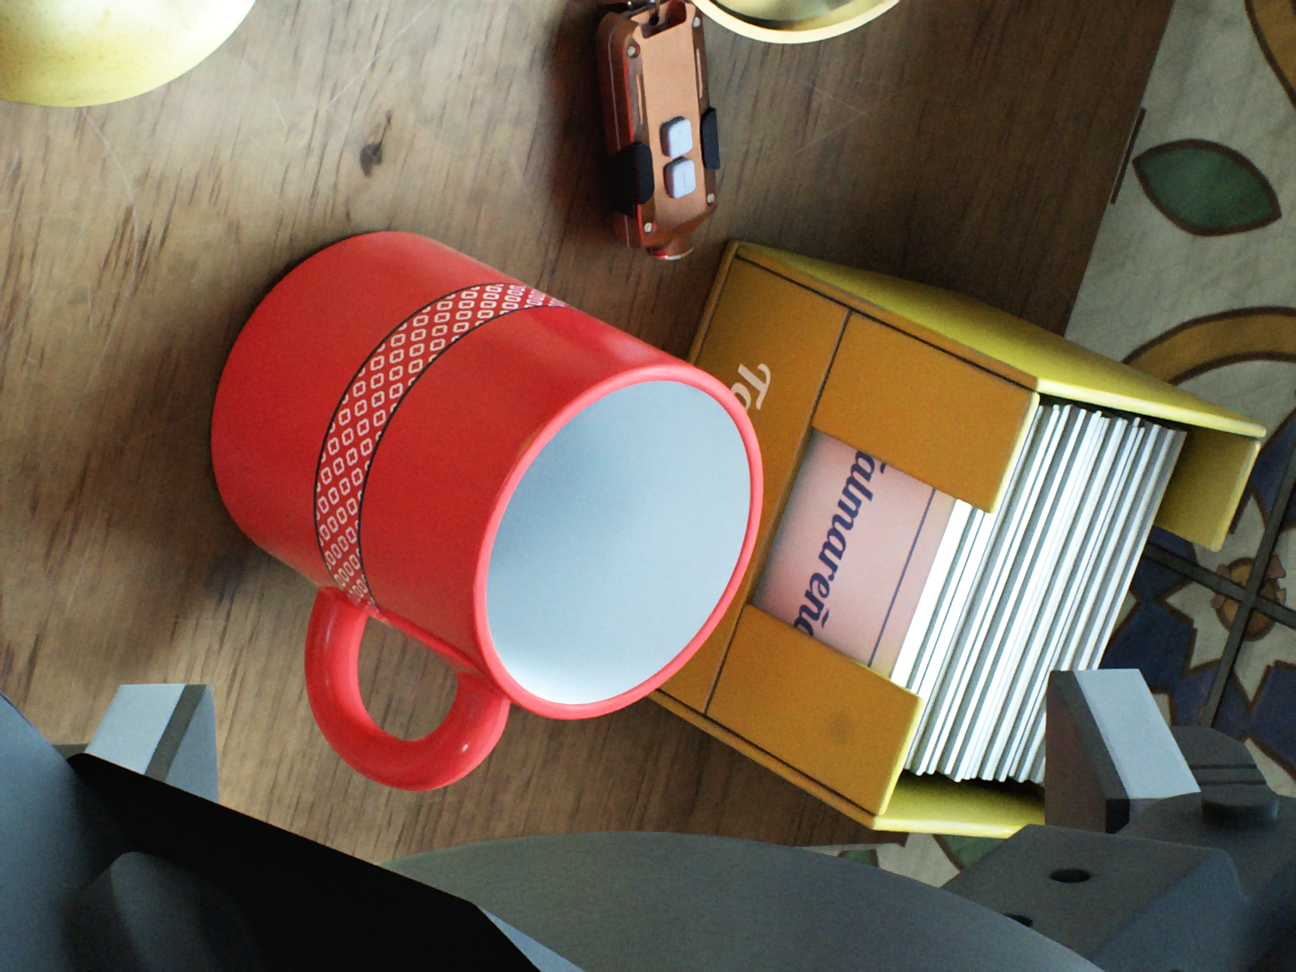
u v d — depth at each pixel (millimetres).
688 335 889
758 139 880
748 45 866
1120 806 246
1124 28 956
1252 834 235
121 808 105
